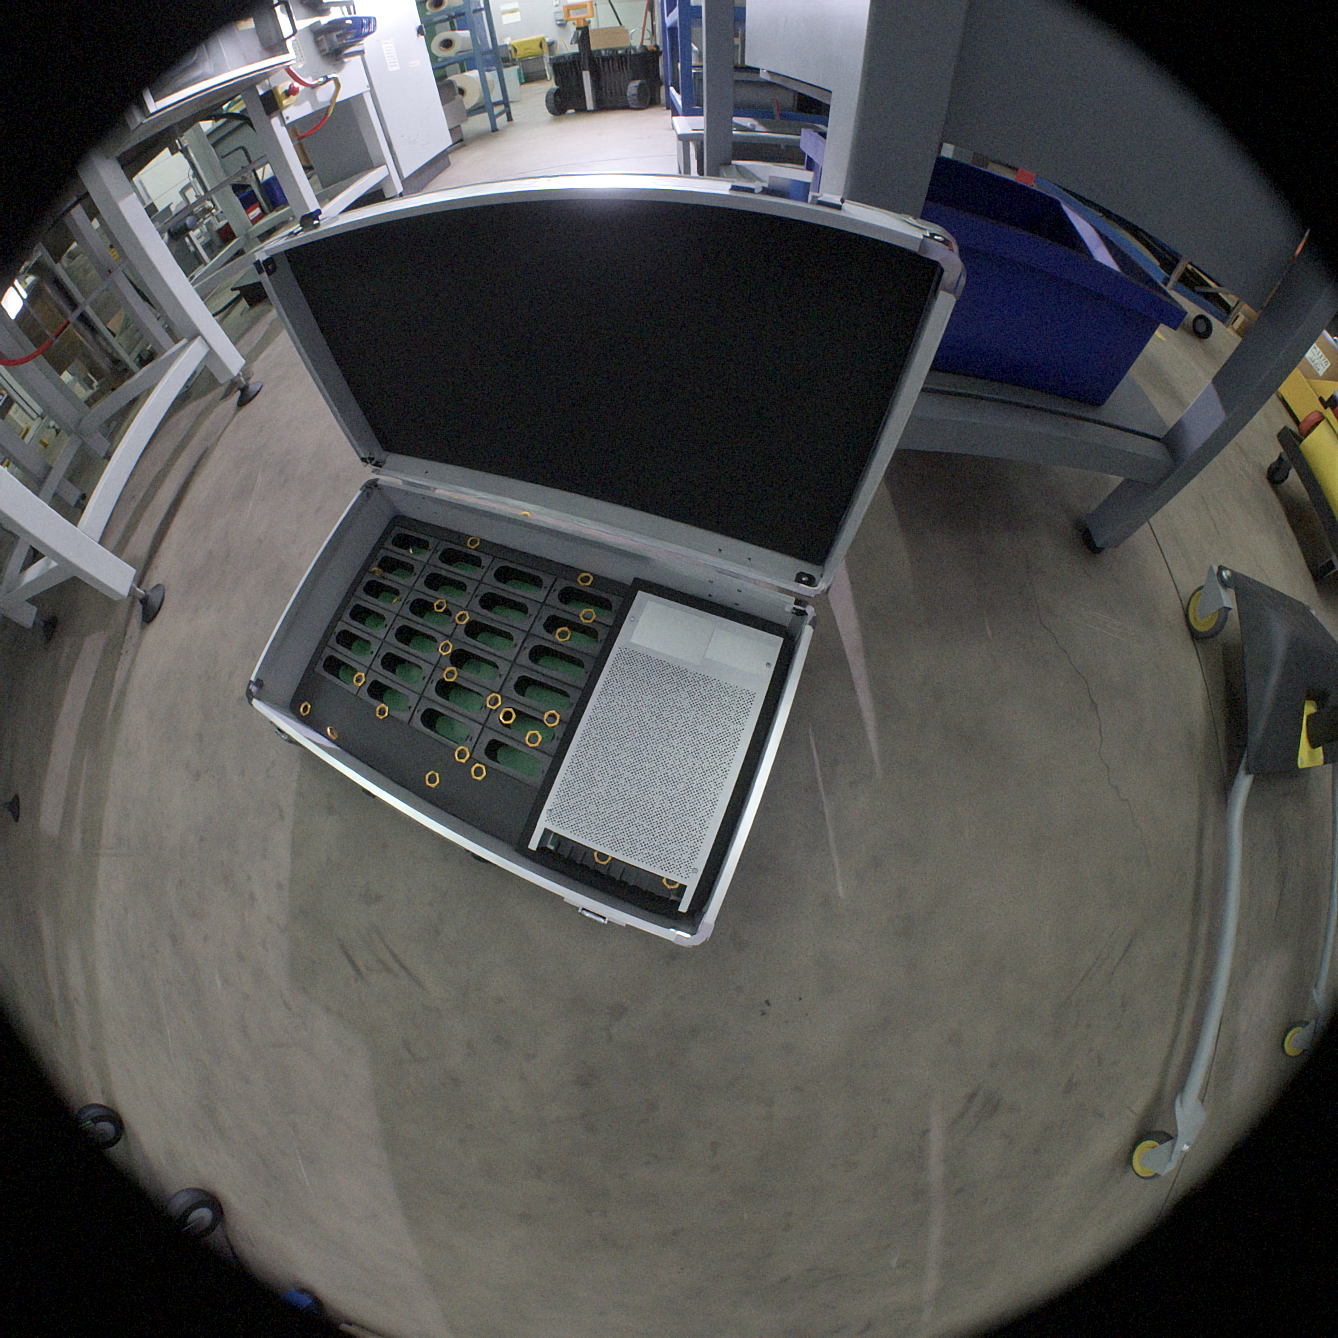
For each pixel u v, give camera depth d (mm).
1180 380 676
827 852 384
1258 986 219
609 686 380
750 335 217
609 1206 252
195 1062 266
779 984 344
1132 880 337
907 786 401
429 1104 294
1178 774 372
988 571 477
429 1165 262
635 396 281
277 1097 271
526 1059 320
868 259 158
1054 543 489
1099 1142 205
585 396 293
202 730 439
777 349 219
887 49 83
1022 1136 241
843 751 416
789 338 211
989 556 484
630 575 424
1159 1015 262
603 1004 342
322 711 403
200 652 480
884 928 355
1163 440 319
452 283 233
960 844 377
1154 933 307
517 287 228
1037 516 504
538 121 1647
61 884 328
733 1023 332
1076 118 93
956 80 103
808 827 393
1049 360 295
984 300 259
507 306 242
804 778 409
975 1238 180
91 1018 238
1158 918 313
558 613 429
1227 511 519
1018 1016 304
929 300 170
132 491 650
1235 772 357
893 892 367
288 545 531
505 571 460
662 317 224
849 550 490
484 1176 262
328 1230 185
